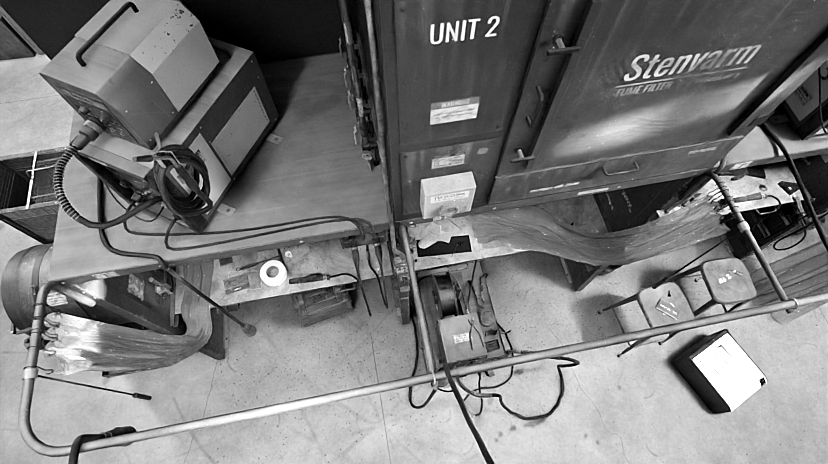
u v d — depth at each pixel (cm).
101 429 339.1
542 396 350.6
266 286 292.1
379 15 107.1
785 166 332.9
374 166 216.9
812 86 211.1
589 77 138.7
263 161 217.8
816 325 375.0
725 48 138.8
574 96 145.6
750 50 141.9
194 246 195.6
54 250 197.8
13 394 349.2
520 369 359.1
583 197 321.0
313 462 330.6
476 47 121.3
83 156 168.1
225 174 199.0
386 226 206.2
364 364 360.2
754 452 334.7
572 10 114.4
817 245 405.6
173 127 170.6
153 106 155.6
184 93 166.7
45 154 315.8
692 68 144.3
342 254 301.8
